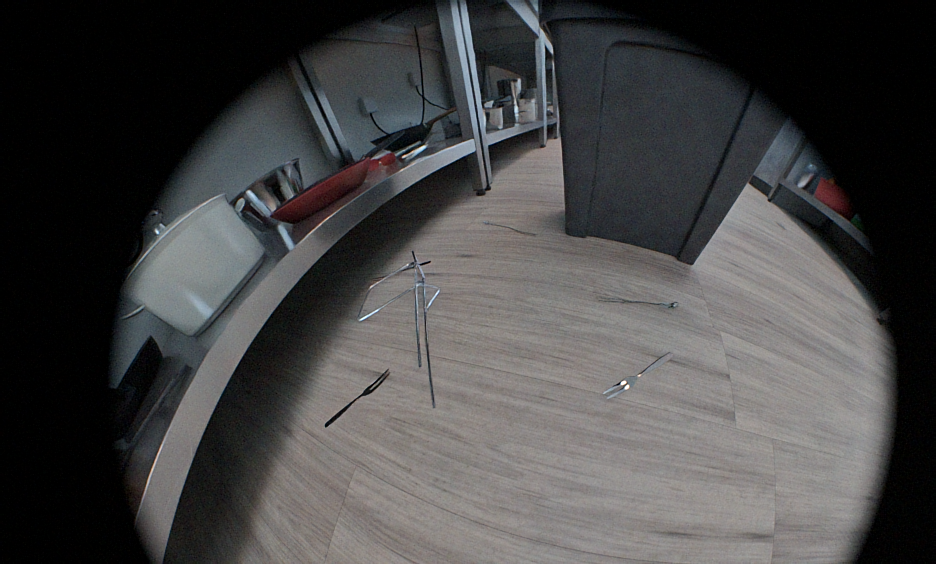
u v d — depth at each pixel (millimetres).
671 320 325
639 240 409
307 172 489
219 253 138
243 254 172
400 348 353
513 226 496
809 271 386
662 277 375
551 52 636
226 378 157
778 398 236
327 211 252
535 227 485
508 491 245
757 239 469
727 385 263
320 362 368
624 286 367
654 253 414
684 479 220
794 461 188
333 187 248
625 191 321
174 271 96
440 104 850
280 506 248
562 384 296
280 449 295
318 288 505
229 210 137
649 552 191
